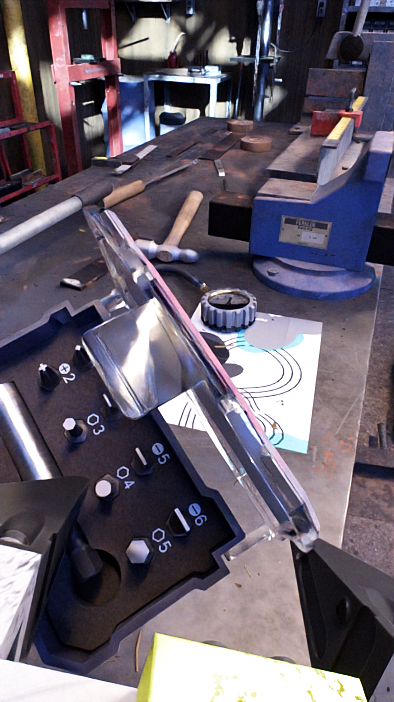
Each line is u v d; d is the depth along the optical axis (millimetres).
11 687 60
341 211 642
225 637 308
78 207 848
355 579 117
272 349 573
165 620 316
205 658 60
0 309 639
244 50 4041
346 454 439
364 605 102
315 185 706
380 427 1607
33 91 3140
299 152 1064
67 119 3414
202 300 608
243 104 4095
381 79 1457
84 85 3983
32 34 3313
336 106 1563
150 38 4088
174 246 759
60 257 776
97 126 4293
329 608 116
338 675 63
